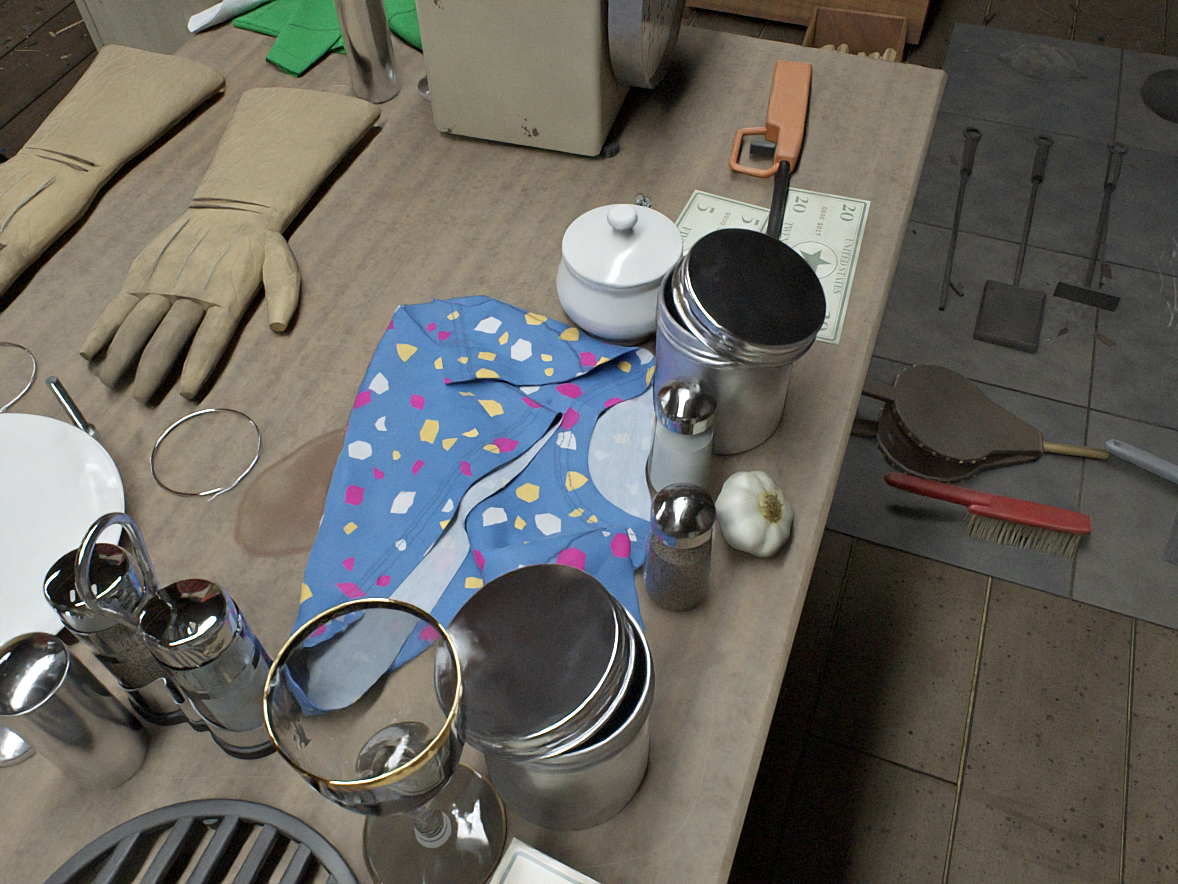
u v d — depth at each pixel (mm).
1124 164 1951
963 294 1738
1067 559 1417
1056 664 1327
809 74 845
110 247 765
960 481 1497
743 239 576
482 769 509
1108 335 1677
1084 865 1173
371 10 807
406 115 858
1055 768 1243
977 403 1520
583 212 773
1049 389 1609
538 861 448
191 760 516
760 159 807
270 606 570
